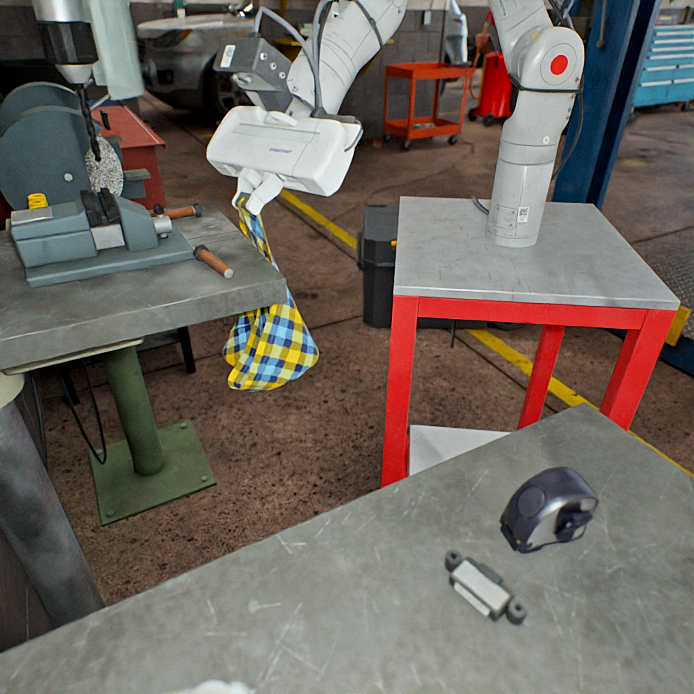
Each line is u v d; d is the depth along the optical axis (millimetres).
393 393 906
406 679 355
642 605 401
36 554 738
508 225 905
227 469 1706
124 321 512
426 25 5547
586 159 2282
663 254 3213
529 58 764
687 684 356
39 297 533
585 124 2244
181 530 1509
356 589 409
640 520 466
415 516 467
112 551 1451
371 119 5771
